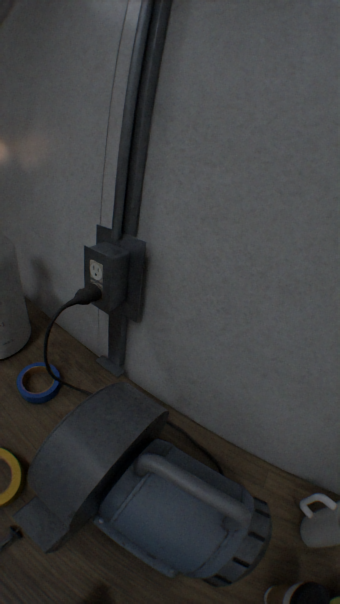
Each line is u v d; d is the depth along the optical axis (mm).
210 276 352
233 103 227
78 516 179
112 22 240
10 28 357
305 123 193
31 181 538
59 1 250
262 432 408
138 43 211
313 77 160
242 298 333
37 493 192
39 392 440
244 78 204
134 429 222
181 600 166
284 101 194
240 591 174
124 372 611
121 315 476
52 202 514
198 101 249
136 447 240
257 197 265
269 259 288
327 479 347
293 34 143
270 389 361
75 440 202
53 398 459
